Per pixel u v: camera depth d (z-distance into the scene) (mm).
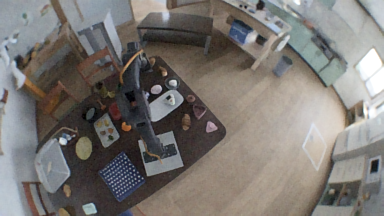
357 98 1572
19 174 473
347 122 1793
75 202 517
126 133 766
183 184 1318
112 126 771
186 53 2095
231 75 1974
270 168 1432
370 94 1093
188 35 2074
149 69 666
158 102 858
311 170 1409
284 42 1525
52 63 1632
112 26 1487
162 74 915
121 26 2341
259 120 1698
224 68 2021
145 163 693
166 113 827
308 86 2127
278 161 1472
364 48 846
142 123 447
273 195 1279
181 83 942
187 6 2951
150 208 1166
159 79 944
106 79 1238
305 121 1762
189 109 865
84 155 668
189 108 868
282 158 1491
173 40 1990
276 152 1523
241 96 1830
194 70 1951
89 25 1093
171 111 850
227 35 2071
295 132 1663
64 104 1553
